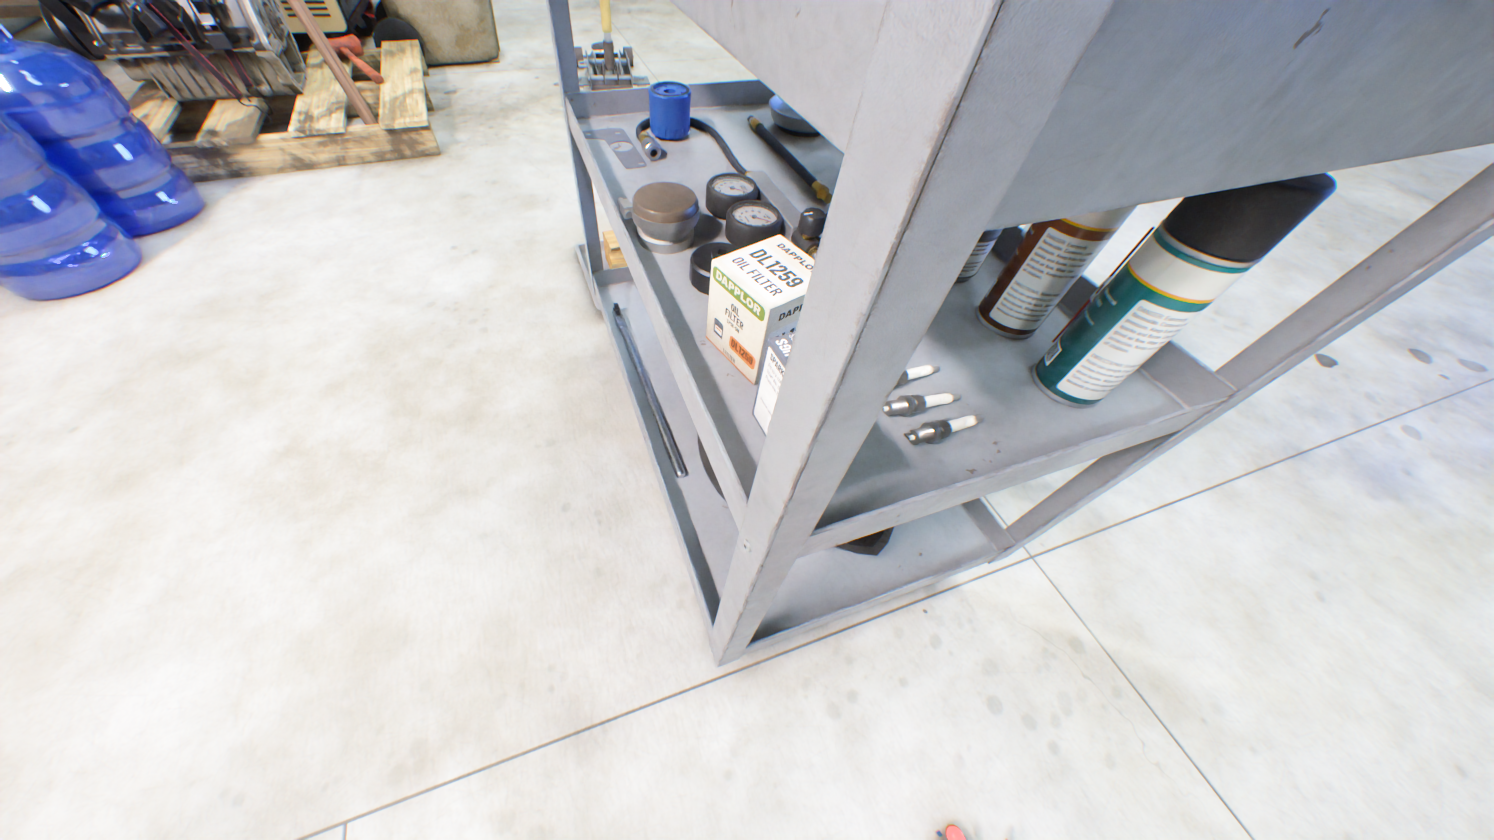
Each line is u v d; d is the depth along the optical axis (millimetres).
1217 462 1037
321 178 1599
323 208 1488
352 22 2188
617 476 946
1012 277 486
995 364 495
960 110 106
